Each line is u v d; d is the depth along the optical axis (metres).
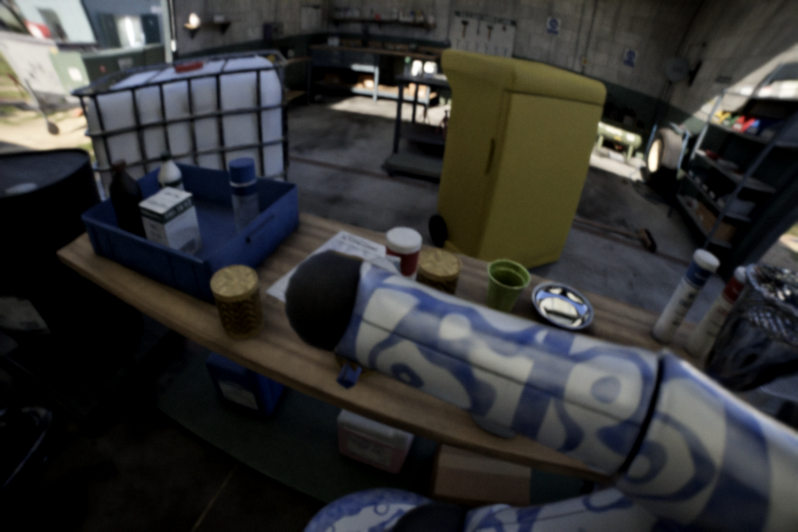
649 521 0.175
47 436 1.150
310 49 5.875
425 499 0.572
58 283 1.069
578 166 2.178
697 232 3.295
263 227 0.824
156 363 1.588
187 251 0.851
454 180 2.376
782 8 2.792
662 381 0.149
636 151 5.439
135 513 1.068
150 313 0.732
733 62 3.120
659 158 4.061
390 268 0.413
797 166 2.169
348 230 1.020
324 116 5.147
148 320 1.677
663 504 0.137
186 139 1.859
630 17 4.357
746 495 0.121
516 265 0.806
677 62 3.757
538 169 2.046
